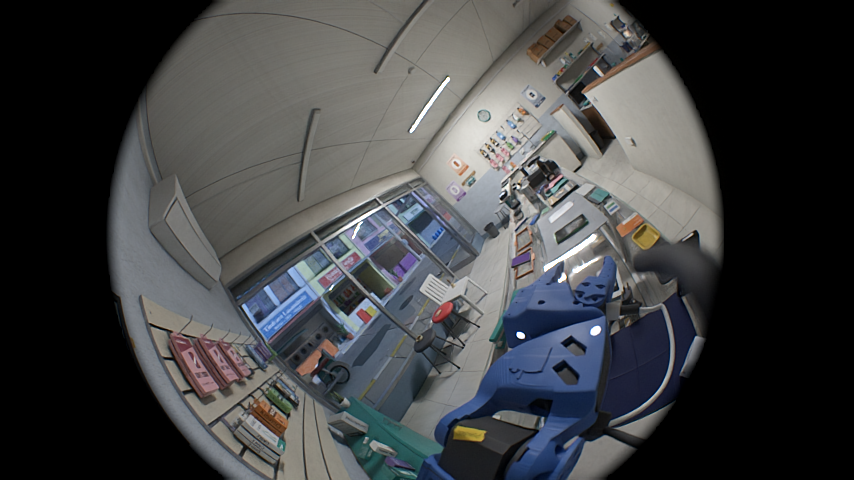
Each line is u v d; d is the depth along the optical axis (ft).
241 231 4.230
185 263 1.228
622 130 2.267
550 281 0.354
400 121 7.540
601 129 5.312
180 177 1.212
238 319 3.079
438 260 9.941
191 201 1.800
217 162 2.089
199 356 0.518
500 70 7.483
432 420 3.372
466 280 7.661
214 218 2.825
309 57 2.094
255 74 1.458
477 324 6.426
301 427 1.204
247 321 3.500
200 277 1.711
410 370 5.554
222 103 1.288
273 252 5.258
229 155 2.317
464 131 11.158
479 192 12.918
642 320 0.307
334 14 1.365
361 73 3.618
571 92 5.564
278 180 4.509
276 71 1.803
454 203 14.426
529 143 9.314
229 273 3.753
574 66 4.451
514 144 9.852
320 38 1.797
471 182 12.719
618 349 0.364
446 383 4.655
